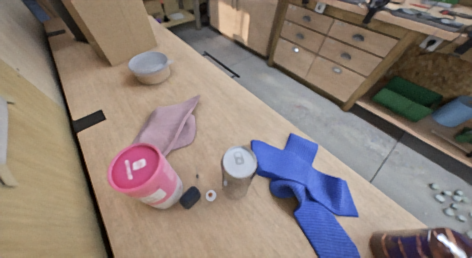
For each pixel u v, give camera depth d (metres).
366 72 1.433
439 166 1.392
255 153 0.415
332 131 1.610
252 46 2.361
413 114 1.442
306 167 0.398
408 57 1.591
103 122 0.503
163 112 0.493
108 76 0.642
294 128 0.491
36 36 0.757
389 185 1.295
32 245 0.213
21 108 0.356
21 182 0.252
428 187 1.286
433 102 1.468
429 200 1.228
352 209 0.354
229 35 2.631
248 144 0.457
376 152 1.471
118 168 0.251
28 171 0.276
